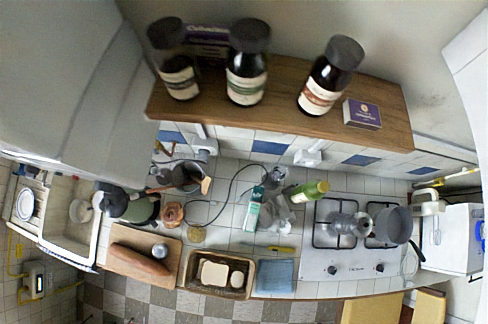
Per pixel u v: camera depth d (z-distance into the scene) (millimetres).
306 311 1398
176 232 759
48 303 1017
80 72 162
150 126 357
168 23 149
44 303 976
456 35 137
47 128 136
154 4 197
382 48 211
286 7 191
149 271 654
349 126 238
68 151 167
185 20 225
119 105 248
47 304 1004
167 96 249
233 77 190
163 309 1401
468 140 347
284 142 593
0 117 86
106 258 702
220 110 243
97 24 163
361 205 777
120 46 217
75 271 1421
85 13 140
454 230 556
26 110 109
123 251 673
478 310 83
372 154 572
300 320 1375
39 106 122
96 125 207
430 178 717
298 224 769
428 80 231
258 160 818
